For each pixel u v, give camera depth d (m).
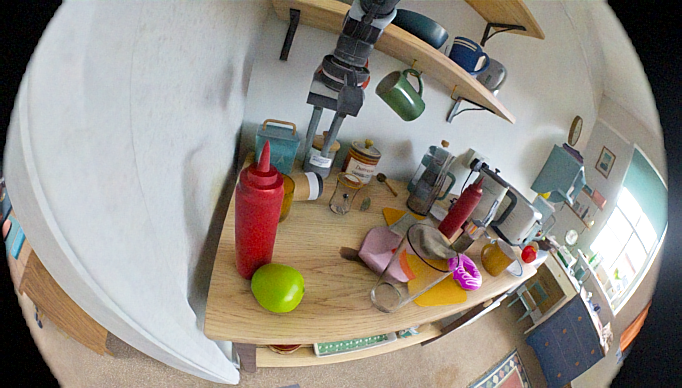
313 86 0.264
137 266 0.085
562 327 0.772
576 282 0.878
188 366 0.196
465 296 0.369
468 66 0.359
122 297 0.068
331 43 0.448
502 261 0.428
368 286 0.338
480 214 0.579
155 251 0.112
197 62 0.150
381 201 0.593
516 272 0.489
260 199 0.197
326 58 0.262
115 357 0.349
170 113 0.132
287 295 0.224
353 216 0.491
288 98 0.522
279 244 0.353
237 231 0.225
